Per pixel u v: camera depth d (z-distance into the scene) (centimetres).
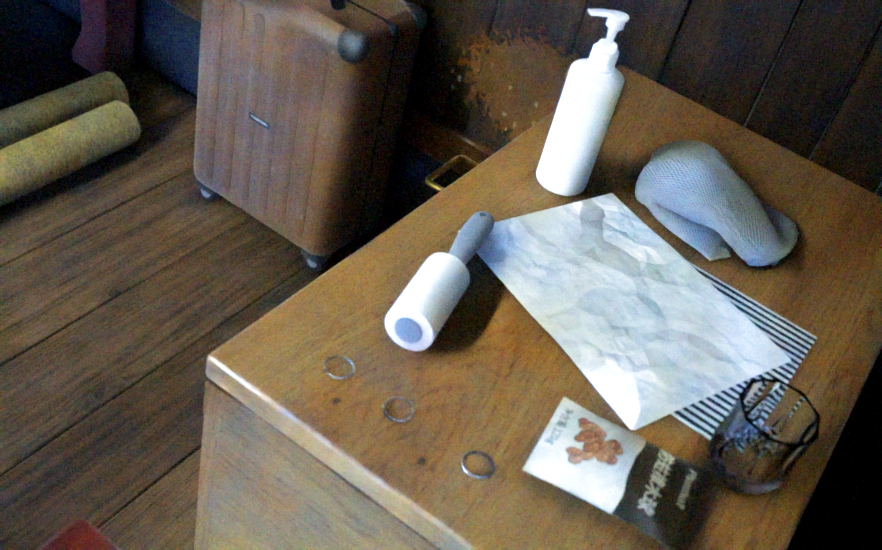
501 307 104.1
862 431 172.1
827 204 134.8
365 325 97.7
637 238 118.4
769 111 154.9
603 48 111.2
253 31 169.7
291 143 177.2
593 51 112.0
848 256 126.1
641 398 97.8
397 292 102.3
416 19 171.3
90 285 179.3
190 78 230.1
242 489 97.9
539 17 170.4
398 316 94.3
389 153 188.1
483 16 176.8
